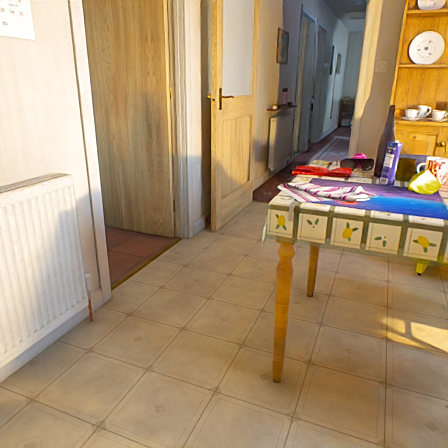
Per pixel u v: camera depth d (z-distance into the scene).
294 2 4.715
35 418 1.330
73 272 1.660
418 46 2.828
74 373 1.537
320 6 6.209
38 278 1.479
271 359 1.630
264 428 1.304
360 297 2.116
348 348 1.705
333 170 1.650
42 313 1.523
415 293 2.164
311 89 6.464
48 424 1.307
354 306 2.029
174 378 1.518
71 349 1.674
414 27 2.808
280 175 4.914
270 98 4.350
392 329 1.842
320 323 1.881
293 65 5.116
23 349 1.459
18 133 1.423
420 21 2.783
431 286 2.242
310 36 6.004
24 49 1.397
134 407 1.380
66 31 1.561
